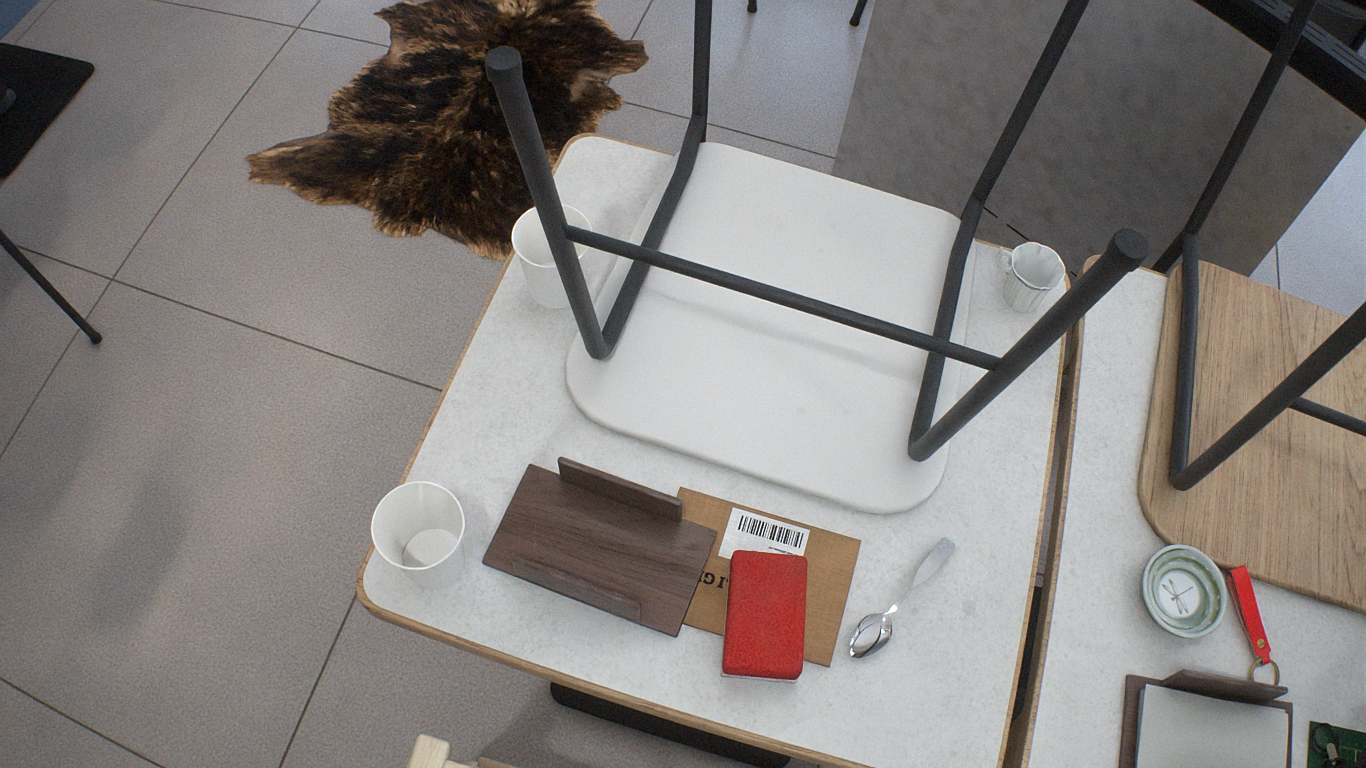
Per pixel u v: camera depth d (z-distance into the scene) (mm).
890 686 857
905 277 1072
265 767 1464
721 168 1139
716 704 844
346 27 2336
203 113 2176
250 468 1731
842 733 834
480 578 893
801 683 856
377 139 2132
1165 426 991
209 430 1765
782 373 1004
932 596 902
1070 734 836
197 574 1622
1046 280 1060
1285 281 2071
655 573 892
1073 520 946
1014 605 899
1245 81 1189
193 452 1740
